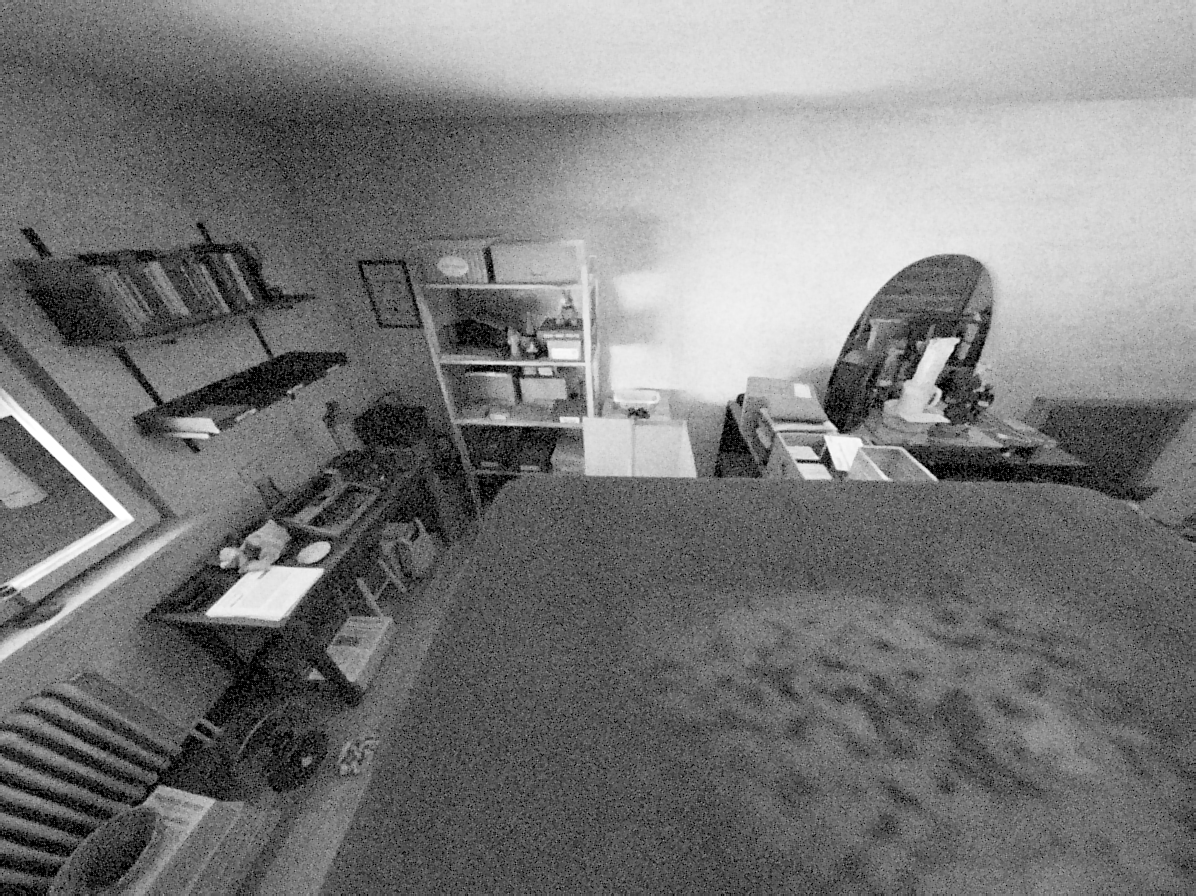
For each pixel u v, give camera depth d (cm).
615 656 20.4
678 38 97.7
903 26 92.3
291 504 170.0
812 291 211.4
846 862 13.9
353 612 217.3
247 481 183.0
